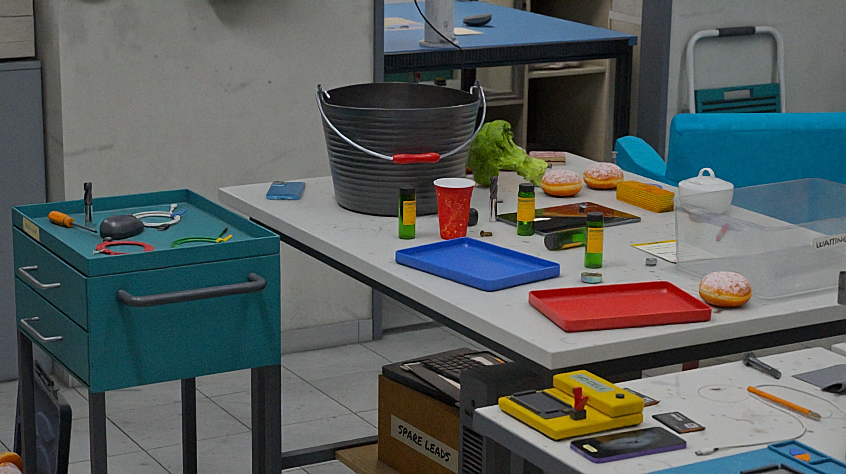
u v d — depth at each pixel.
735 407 2.586
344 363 5.246
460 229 3.426
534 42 5.799
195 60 4.989
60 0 4.762
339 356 5.309
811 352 2.844
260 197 3.770
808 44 6.083
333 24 5.177
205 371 3.376
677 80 5.840
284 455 3.999
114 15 4.845
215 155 5.082
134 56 4.898
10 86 4.879
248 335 3.405
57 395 3.908
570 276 3.191
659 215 3.657
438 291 3.085
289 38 5.117
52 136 4.927
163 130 4.988
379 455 3.992
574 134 7.708
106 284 3.238
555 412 2.492
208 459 4.488
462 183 3.462
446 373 3.873
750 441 2.452
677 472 2.329
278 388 3.463
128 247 3.414
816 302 3.050
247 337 3.405
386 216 3.618
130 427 4.704
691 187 3.648
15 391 4.971
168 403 4.891
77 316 3.292
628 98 6.034
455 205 3.407
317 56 5.174
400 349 5.383
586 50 5.864
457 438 3.704
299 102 5.177
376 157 3.564
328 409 4.858
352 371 5.175
